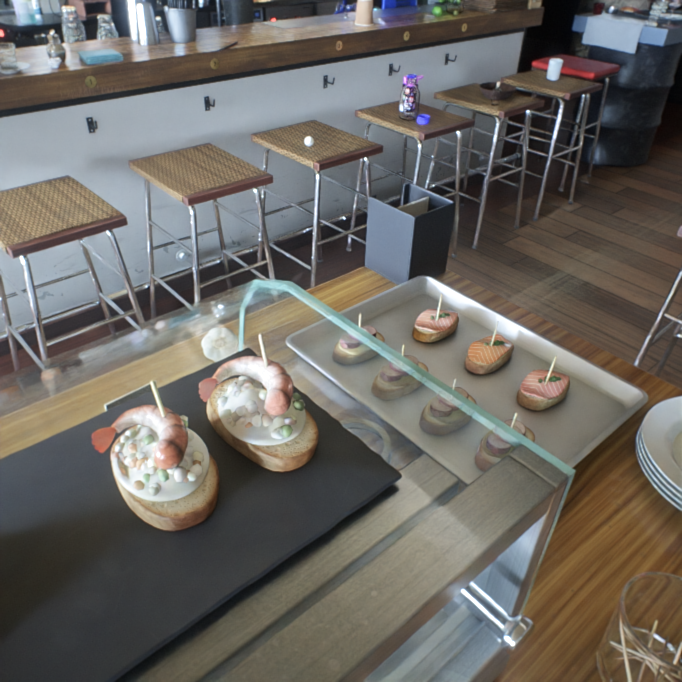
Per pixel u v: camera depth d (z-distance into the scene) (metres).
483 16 3.146
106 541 0.313
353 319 0.932
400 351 0.882
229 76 2.458
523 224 3.454
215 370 0.427
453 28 3.044
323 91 2.808
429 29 2.941
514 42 3.548
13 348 2.174
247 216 2.853
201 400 0.401
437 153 3.554
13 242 1.660
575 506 0.666
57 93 1.993
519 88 3.325
